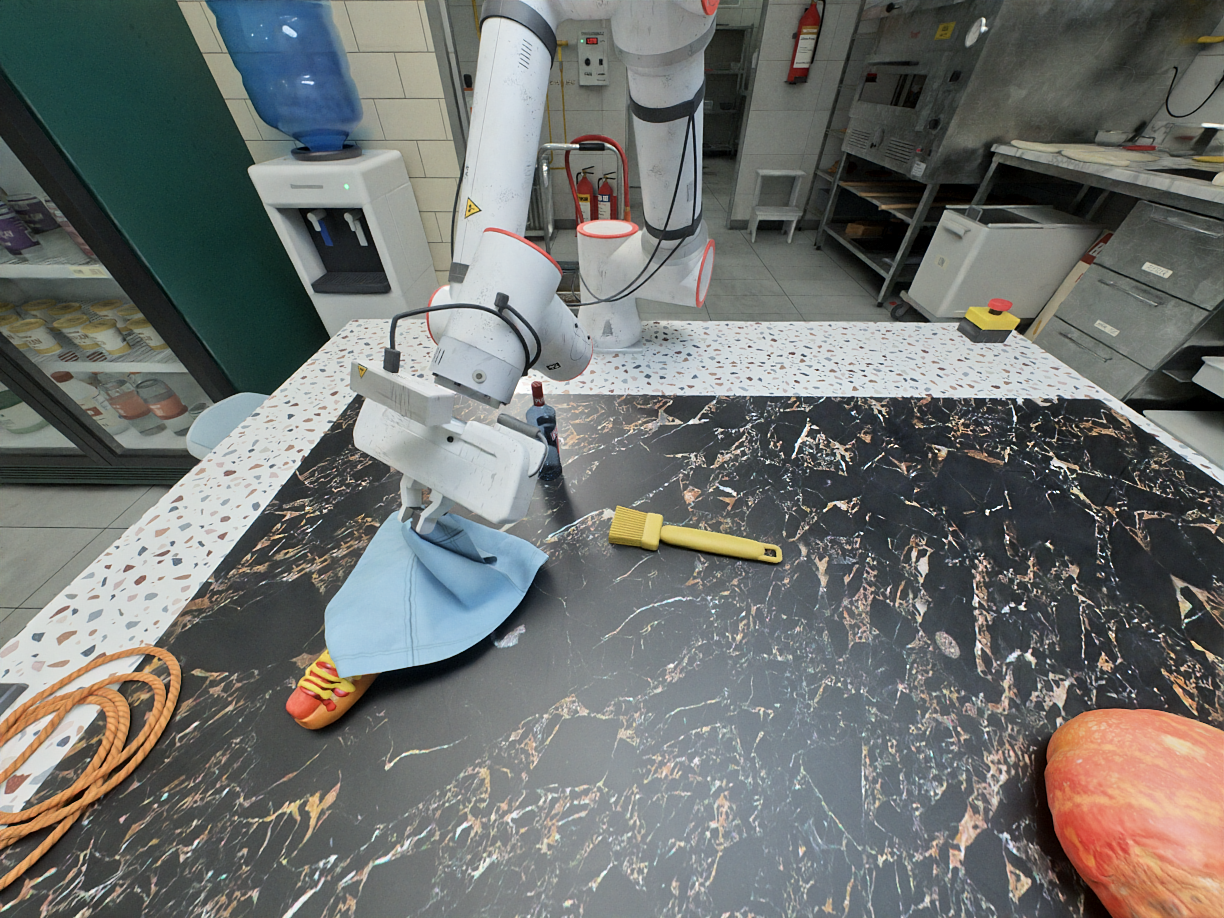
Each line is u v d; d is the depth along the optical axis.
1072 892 0.309
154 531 0.554
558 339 0.438
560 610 0.470
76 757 0.371
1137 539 0.539
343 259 1.373
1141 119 2.100
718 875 0.316
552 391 0.791
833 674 0.420
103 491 1.603
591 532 0.549
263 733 0.384
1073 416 0.728
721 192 5.370
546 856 0.324
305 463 0.646
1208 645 0.440
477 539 0.528
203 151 1.207
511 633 0.451
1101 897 0.285
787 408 0.747
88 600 0.483
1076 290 1.759
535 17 0.429
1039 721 0.390
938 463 0.643
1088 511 0.573
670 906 0.305
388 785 0.356
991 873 0.317
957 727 0.386
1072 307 1.774
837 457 0.653
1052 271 2.148
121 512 1.527
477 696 0.406
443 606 0.454
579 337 0.479
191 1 1.141
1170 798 0.274
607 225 0.804
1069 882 0.313
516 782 0.357
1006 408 0.745
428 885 0.313
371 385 0.330
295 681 0.417
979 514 0.570
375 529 0.554
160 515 0.574
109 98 0.983
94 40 0.954
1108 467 0.636
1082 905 0.304
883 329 0.974
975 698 0.404
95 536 1.449
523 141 0.459
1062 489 0.603
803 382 0.812
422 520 0.395
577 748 0.375
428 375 0.833
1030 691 0.408
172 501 0.593
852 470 0.632
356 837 0.332
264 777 0.360
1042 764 0.366
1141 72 1.983
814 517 0.566
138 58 1.042
